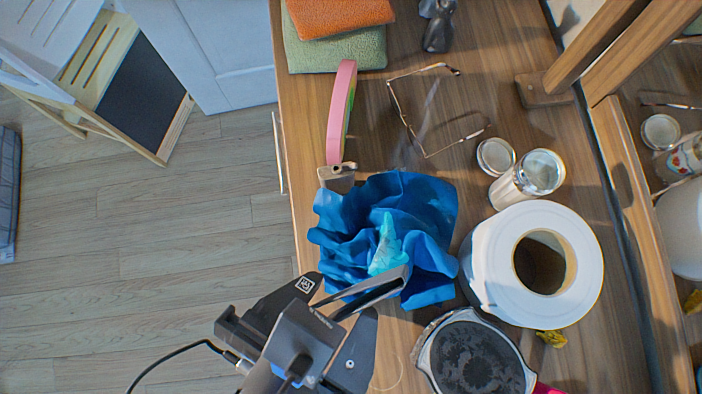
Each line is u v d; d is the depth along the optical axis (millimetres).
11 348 1295
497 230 446
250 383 271
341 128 485
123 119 1187
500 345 448
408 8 641
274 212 1434
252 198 1445
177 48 1104
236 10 1020
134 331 1325
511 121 594
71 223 1412
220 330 308
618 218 574
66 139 1494
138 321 1333
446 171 573
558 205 454
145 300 1352
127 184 1452
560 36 643
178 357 1308
